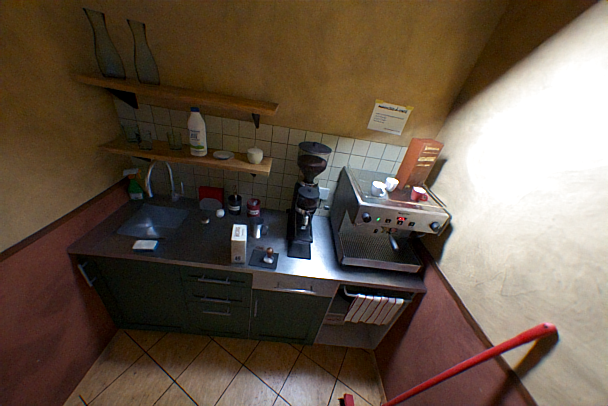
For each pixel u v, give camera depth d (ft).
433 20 3.396
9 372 3.201
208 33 3.543
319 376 5.165
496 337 2.760
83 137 3.645
